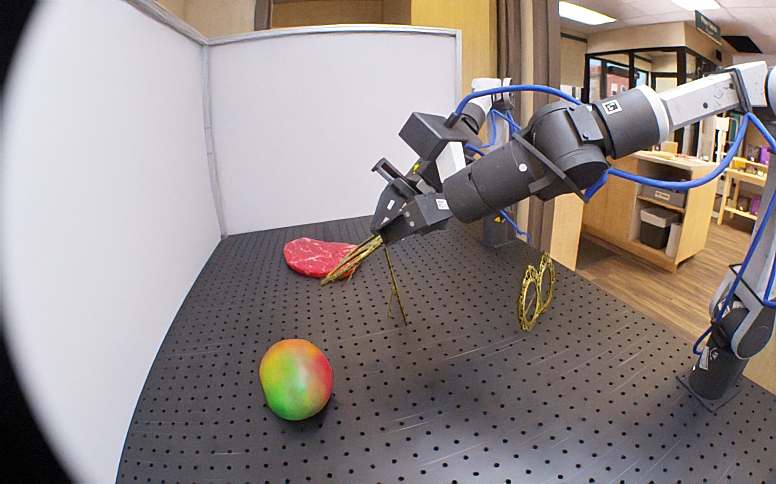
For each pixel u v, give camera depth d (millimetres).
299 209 995
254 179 900
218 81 756
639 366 402
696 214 2178
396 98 1033
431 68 1051
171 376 320
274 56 817
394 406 358
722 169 214
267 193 932
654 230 2443
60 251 163
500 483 252
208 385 330
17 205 87
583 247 2822
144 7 310
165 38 438
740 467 187
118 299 281
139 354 298
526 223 1482
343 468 259
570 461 270
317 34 855
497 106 751
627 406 334
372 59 958
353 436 305
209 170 805
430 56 1036
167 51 462
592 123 258
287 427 300
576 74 5289
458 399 374
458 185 316
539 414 343
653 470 232
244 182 887
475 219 333
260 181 911
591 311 554
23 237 95
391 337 496
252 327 482
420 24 1940
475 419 341
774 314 238
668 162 2127
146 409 241
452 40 1050
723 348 294
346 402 357
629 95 247
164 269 460
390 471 264
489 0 1281
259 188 915
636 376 383
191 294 550
